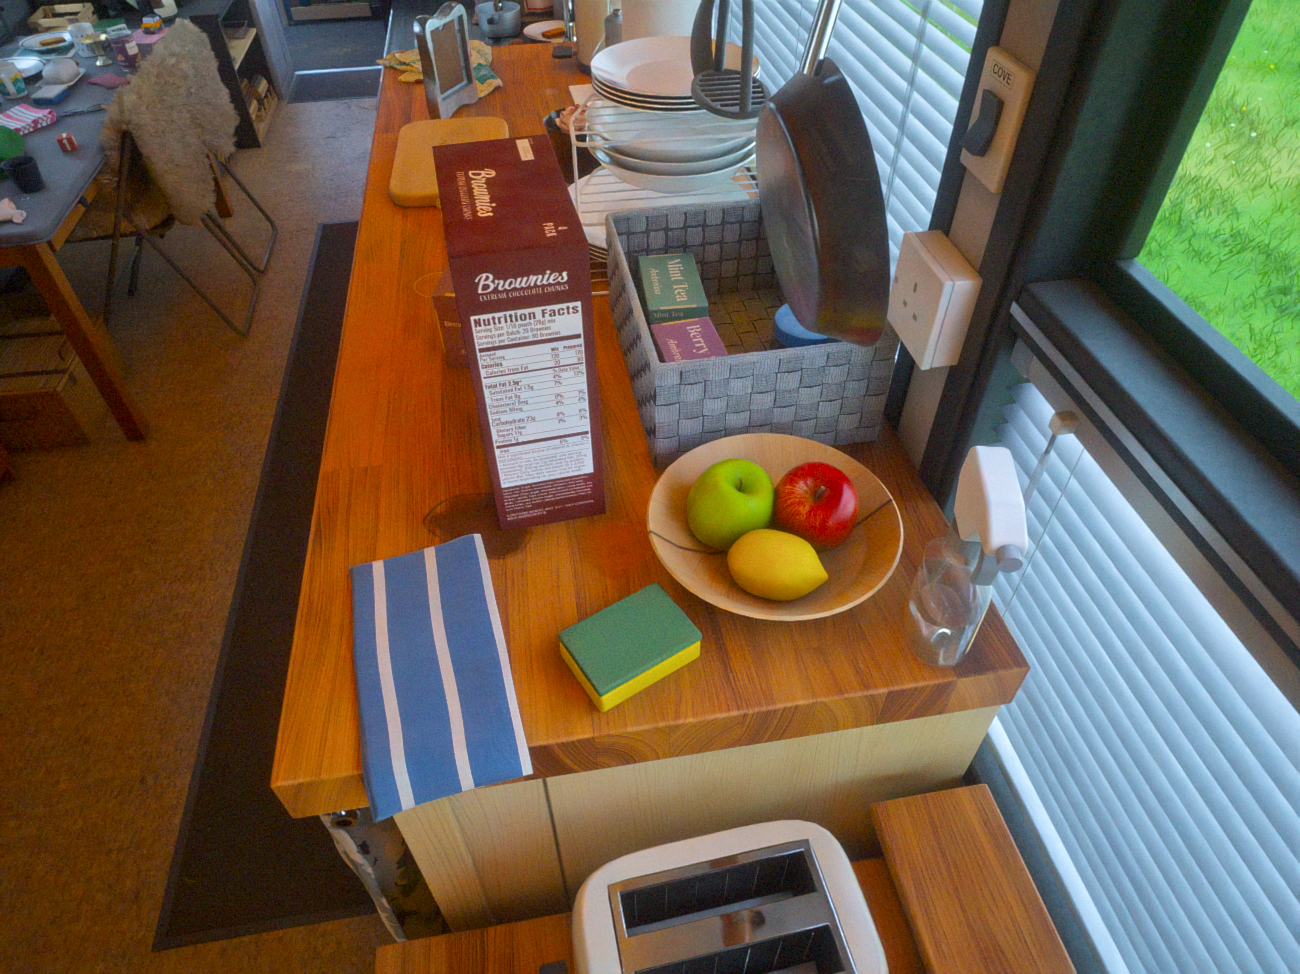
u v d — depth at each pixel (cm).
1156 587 56.7
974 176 66.7
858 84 91.0
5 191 229.2
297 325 313.9
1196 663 52.6
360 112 461.4
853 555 73.3
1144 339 57.6
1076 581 64.9
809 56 51.3
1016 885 70.0
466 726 63.6
